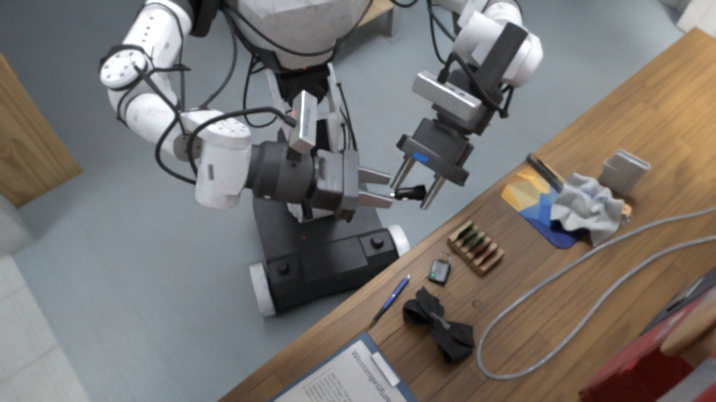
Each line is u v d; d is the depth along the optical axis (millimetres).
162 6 958
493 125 2499
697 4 2732
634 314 1065
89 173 2324
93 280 2055
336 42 1209
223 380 1859
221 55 2729
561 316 1061
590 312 1066
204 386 1847
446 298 1079
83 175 2318
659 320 835
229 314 1988
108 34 2805
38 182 2205
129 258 2107
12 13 2887
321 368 997
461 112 683
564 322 1055
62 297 2016
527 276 1107
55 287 2037
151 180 2309
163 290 2036
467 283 1097
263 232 1985
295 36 1118
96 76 2639
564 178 1242
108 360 1891
